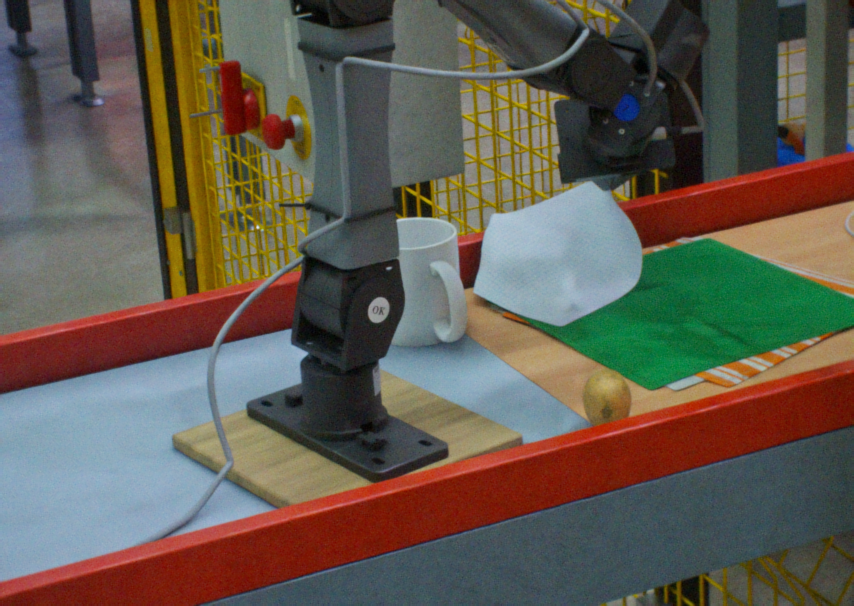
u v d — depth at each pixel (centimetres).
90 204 538.0
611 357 186.0
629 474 163.5
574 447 160.5
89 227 520.9
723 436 166.3
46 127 607.1
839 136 326.6
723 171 340.7
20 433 179.7
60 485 169.7
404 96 226.3
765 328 189.7
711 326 191.0
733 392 167.4
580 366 185.4
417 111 227.6
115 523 162.8
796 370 181.7
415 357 189.8
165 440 176.5
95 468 172.3
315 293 167.4
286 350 193.3
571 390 180.7
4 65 677.5
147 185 549.9
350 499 154.0
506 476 158.6
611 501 163.6
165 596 149.2
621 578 166.3
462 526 158.3
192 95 375.8
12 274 492.4
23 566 157.2
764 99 335.1
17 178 562.7
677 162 223.3
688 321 192.4
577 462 161.0
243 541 150.6
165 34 378.1
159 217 402.6
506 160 550.8
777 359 183.6
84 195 545.3
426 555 157.7
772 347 185.6
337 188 164.2
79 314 465.4
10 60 683.2
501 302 198.0
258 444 171.6
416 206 292.2
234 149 510.6
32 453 175.8
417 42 225.0
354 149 162.0
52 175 563.3
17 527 163.2
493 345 191.1
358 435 167.7
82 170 565.8
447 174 231.5
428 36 225.4
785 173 218.1
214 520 162.1
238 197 535.8
